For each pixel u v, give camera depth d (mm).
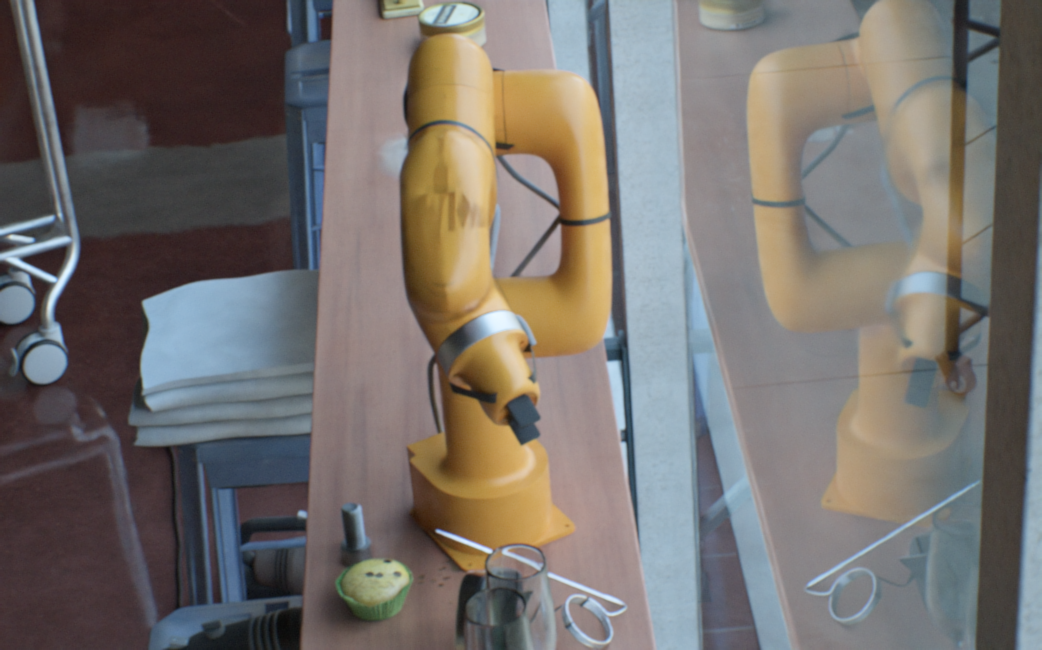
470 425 2157
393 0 3485
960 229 4189
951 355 4330
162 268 5074
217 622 2483
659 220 2523
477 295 1866
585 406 2445
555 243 2780
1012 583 677
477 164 1899
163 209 5337
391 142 3073
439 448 2256
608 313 2123
